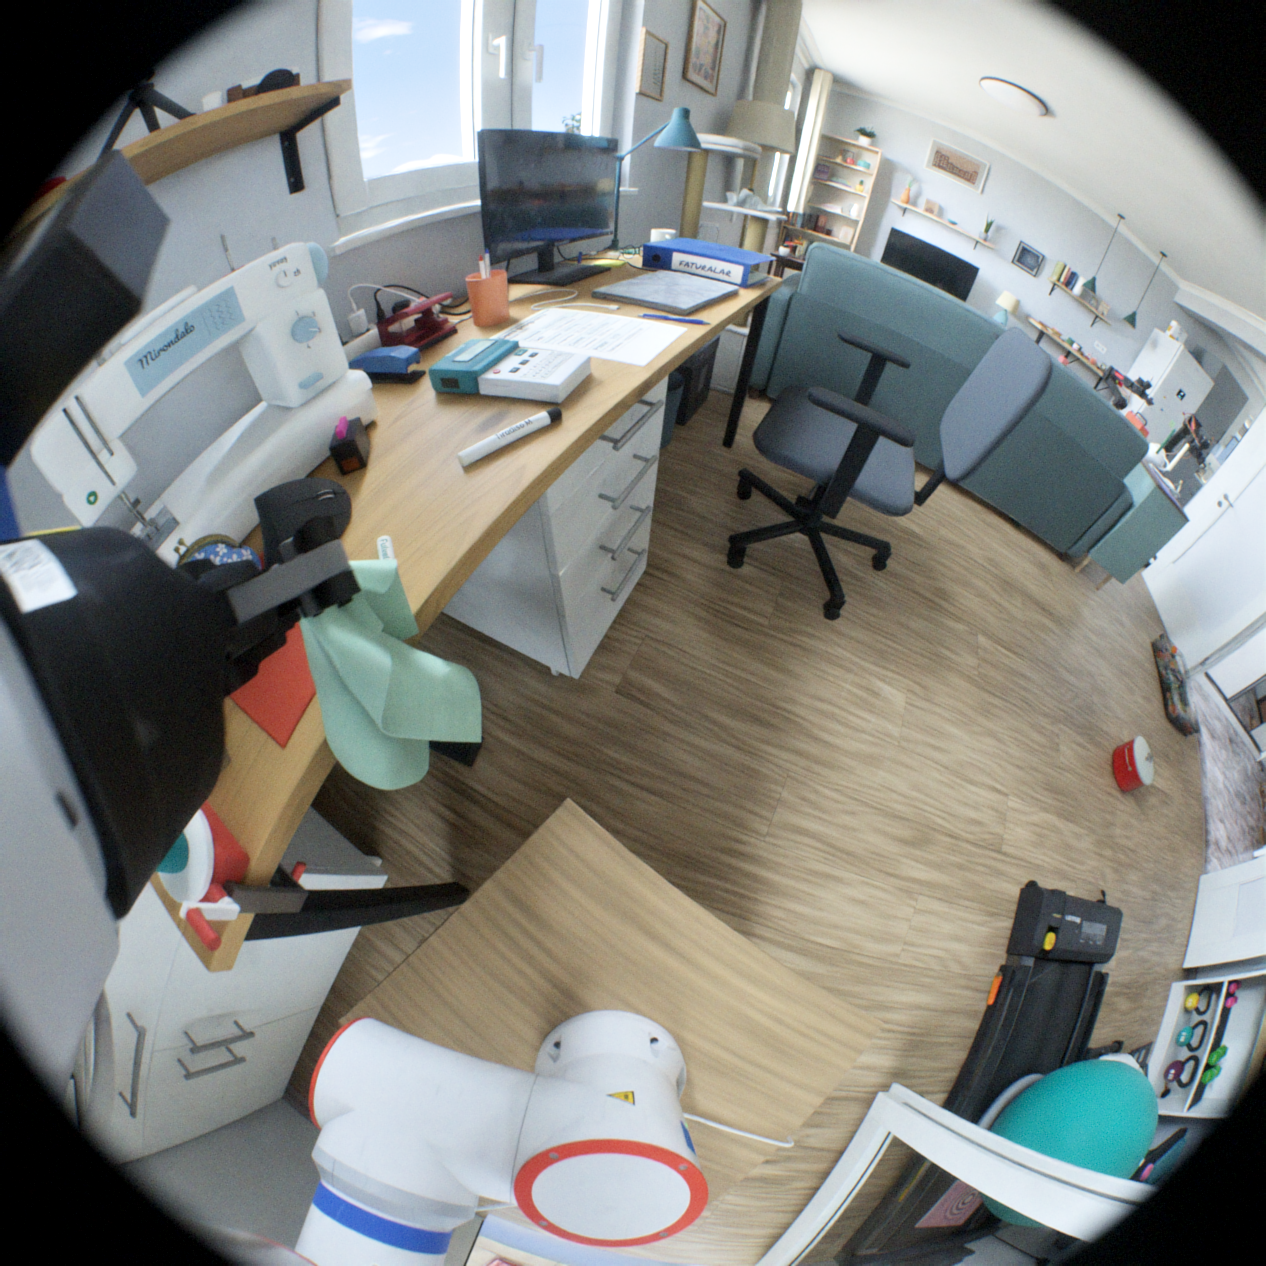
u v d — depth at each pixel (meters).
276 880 0.239
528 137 0.434
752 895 0.845
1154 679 1.269
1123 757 0.961
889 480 0.902
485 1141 0.114
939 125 1.199
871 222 2.488
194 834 0.163
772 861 0.887
